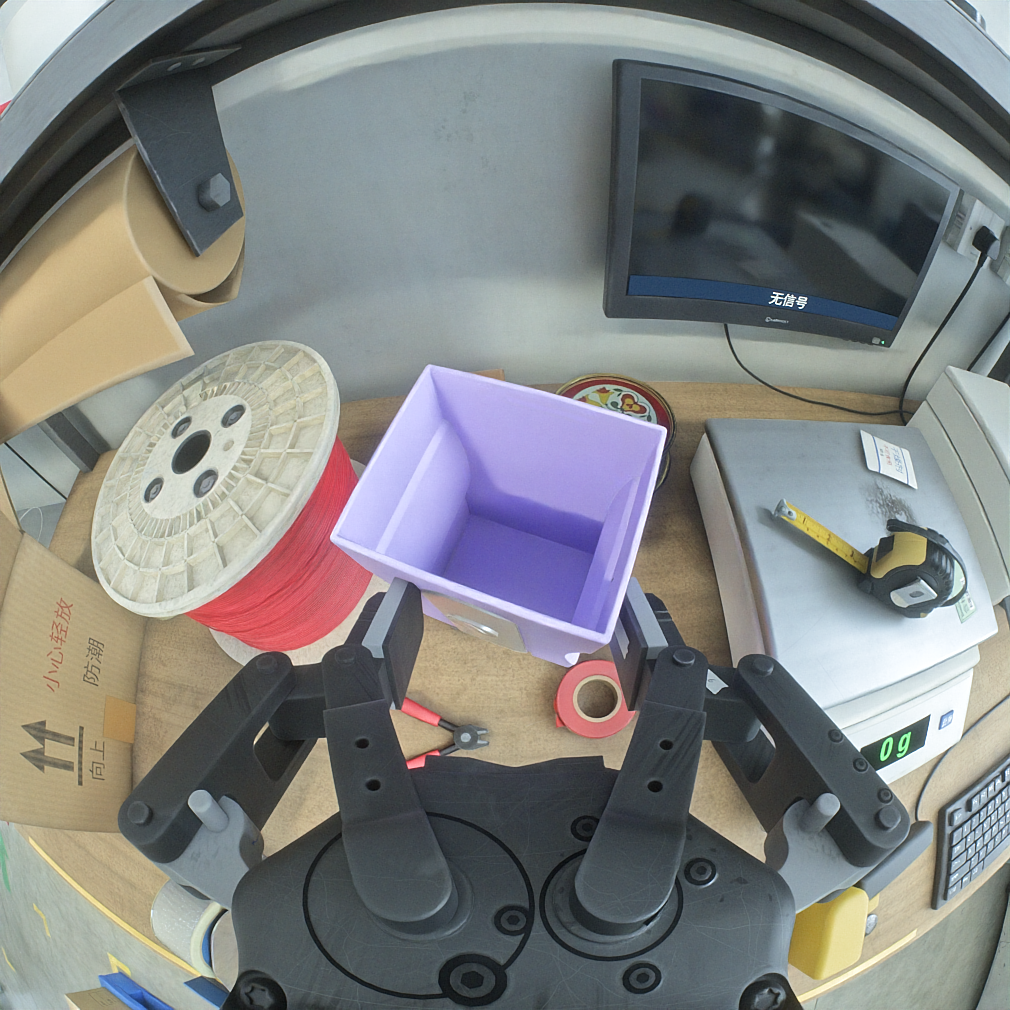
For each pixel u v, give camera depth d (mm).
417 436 147
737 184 256
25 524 548
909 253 260
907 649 220
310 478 237
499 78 224
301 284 389
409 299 425
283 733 82
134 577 213
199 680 342
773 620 249
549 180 314
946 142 149
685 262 333
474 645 359
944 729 215
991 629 206
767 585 262
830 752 56
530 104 247
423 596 144
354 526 125
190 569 212
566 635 108
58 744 188
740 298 359
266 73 178
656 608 118
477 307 440
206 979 131
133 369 191
